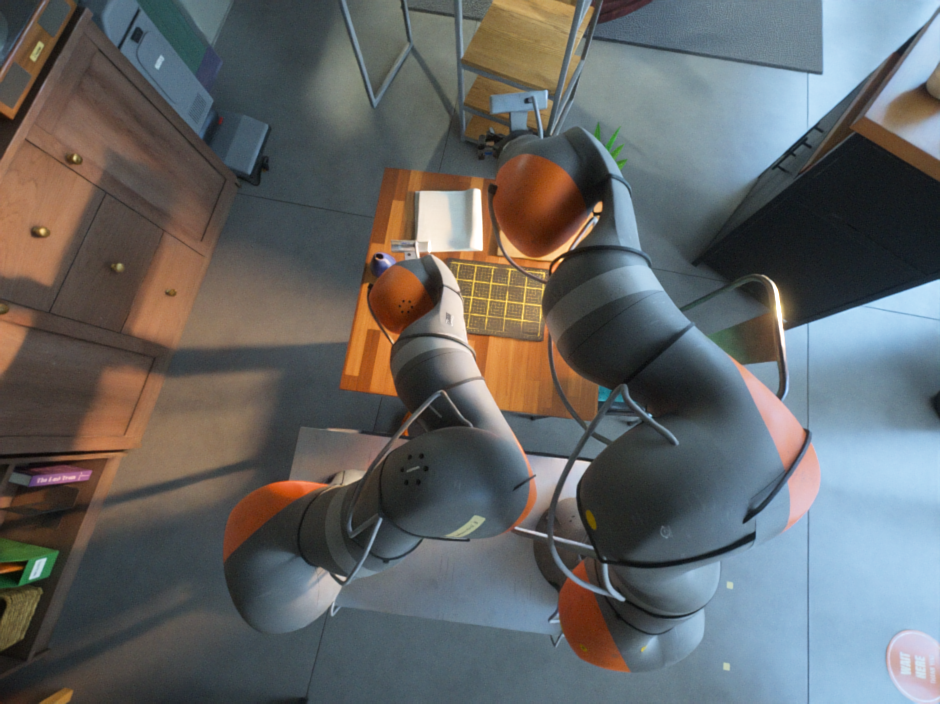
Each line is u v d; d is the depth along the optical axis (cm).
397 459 44.3
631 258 41.0
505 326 106.1
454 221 113.2
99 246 135.5
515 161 48.6
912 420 174.8
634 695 150.1
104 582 158.4
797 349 182.2
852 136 109.7
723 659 153.0
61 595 154.7
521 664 152.3
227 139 196.3
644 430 36.4
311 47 222.2
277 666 151.9
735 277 179.8
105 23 136.9
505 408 101.2
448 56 221.1
